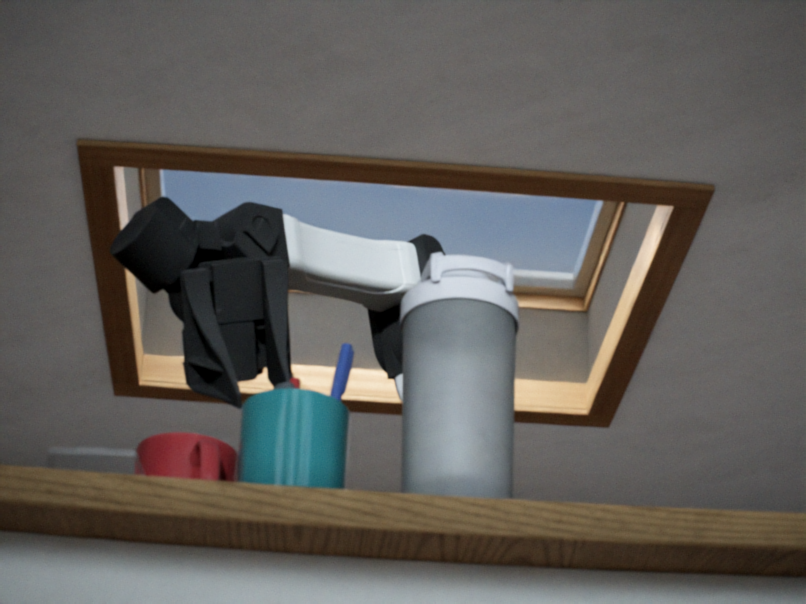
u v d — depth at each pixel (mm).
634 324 4527
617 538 1064
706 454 5307
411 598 1085
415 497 1067
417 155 3883
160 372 4972
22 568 1070
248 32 3495
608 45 3499
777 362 4739
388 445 5303
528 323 5183
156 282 1405
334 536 1066
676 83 3606
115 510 1044
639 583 1104
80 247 4287
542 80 3615
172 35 3508
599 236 4918
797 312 4480
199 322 1312
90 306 4563
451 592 1090
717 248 4203
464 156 3881
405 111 3732
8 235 4243
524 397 5039
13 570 1068
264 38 3512
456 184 3953
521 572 1101
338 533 1061
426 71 3600
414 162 3899
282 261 1344
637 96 3653
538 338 5160
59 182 4019
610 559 1090
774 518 1081
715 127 3744
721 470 5417
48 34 3508
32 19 3462
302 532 1061
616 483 5526
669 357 4728
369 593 1084
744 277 4325
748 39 3458
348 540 1071
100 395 5053
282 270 1344
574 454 5327
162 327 5062
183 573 1079
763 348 4666
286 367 1306
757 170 3889
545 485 5553
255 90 3676
